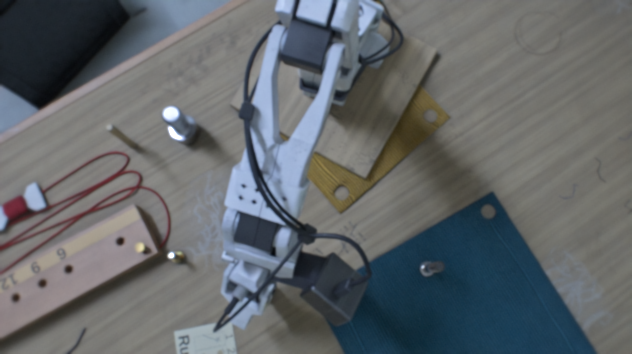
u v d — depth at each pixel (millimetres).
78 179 576
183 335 539
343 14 328
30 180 576
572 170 579
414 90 588
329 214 568
